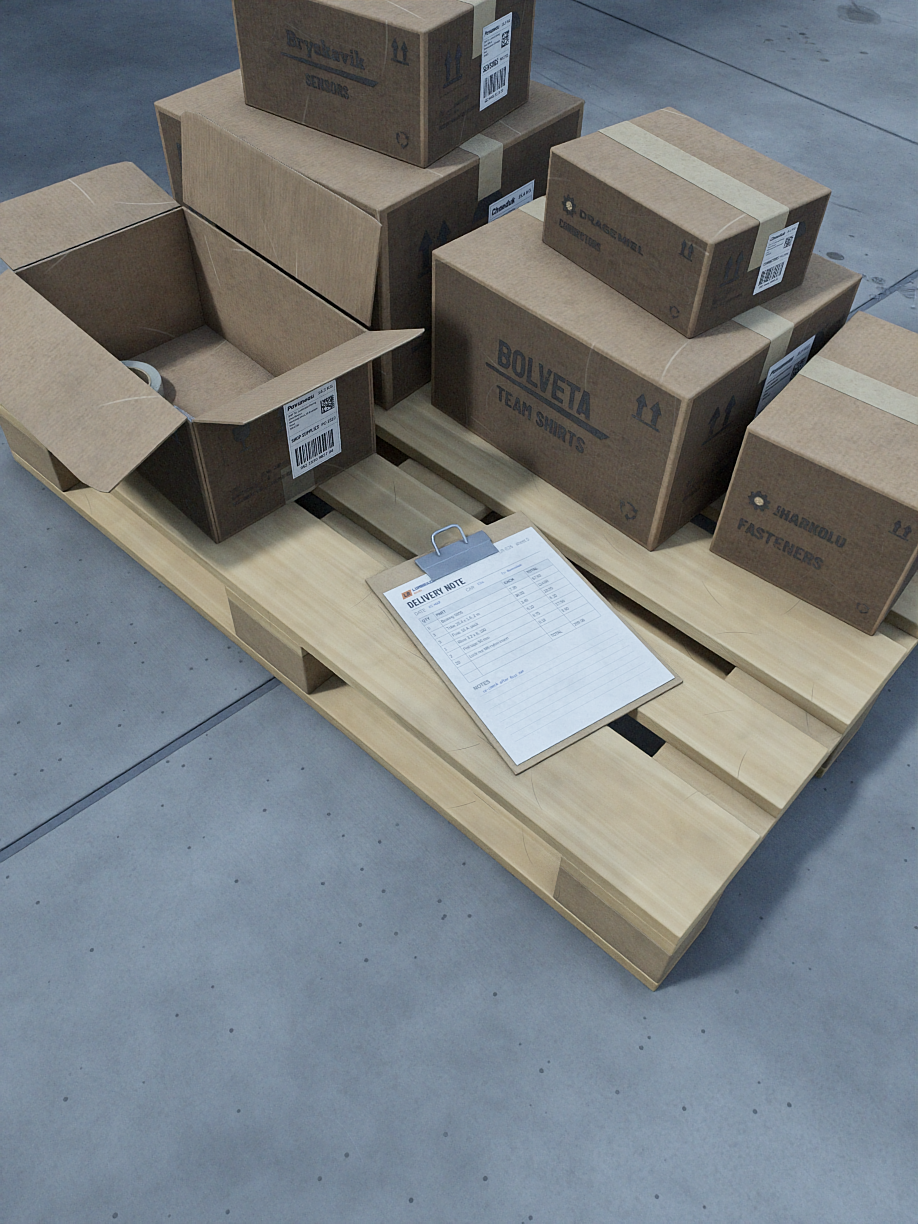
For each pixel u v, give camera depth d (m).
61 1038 1.003
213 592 1.358
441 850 1.148
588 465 1.257
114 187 1.398
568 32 2.702
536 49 2.622
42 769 1.199
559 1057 1.006
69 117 2.291
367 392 1.282
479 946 1.077
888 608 1.153
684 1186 0.936
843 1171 0.948
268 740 1.235
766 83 2.529
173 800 1.178
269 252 1.299
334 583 1.212
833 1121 0.976
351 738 1.233
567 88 2.474
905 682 1.323
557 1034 1.020
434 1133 0.958
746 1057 1.012
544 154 1.399
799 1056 1.014
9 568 1.403
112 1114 0.960
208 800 1.179
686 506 1.259
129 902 1.096
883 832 1.180
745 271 1.130
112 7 2.715
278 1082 0.983
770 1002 1.048
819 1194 0.935
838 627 1.192
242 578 1.213
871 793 1.213
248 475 1.215
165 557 1.396
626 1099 0.983
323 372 1.093
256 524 1.272
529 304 1.183
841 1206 0.929
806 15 2.834
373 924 1.089
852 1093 0.993
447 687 1.118
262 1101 0.971
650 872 0.982
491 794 1.046
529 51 1.342
